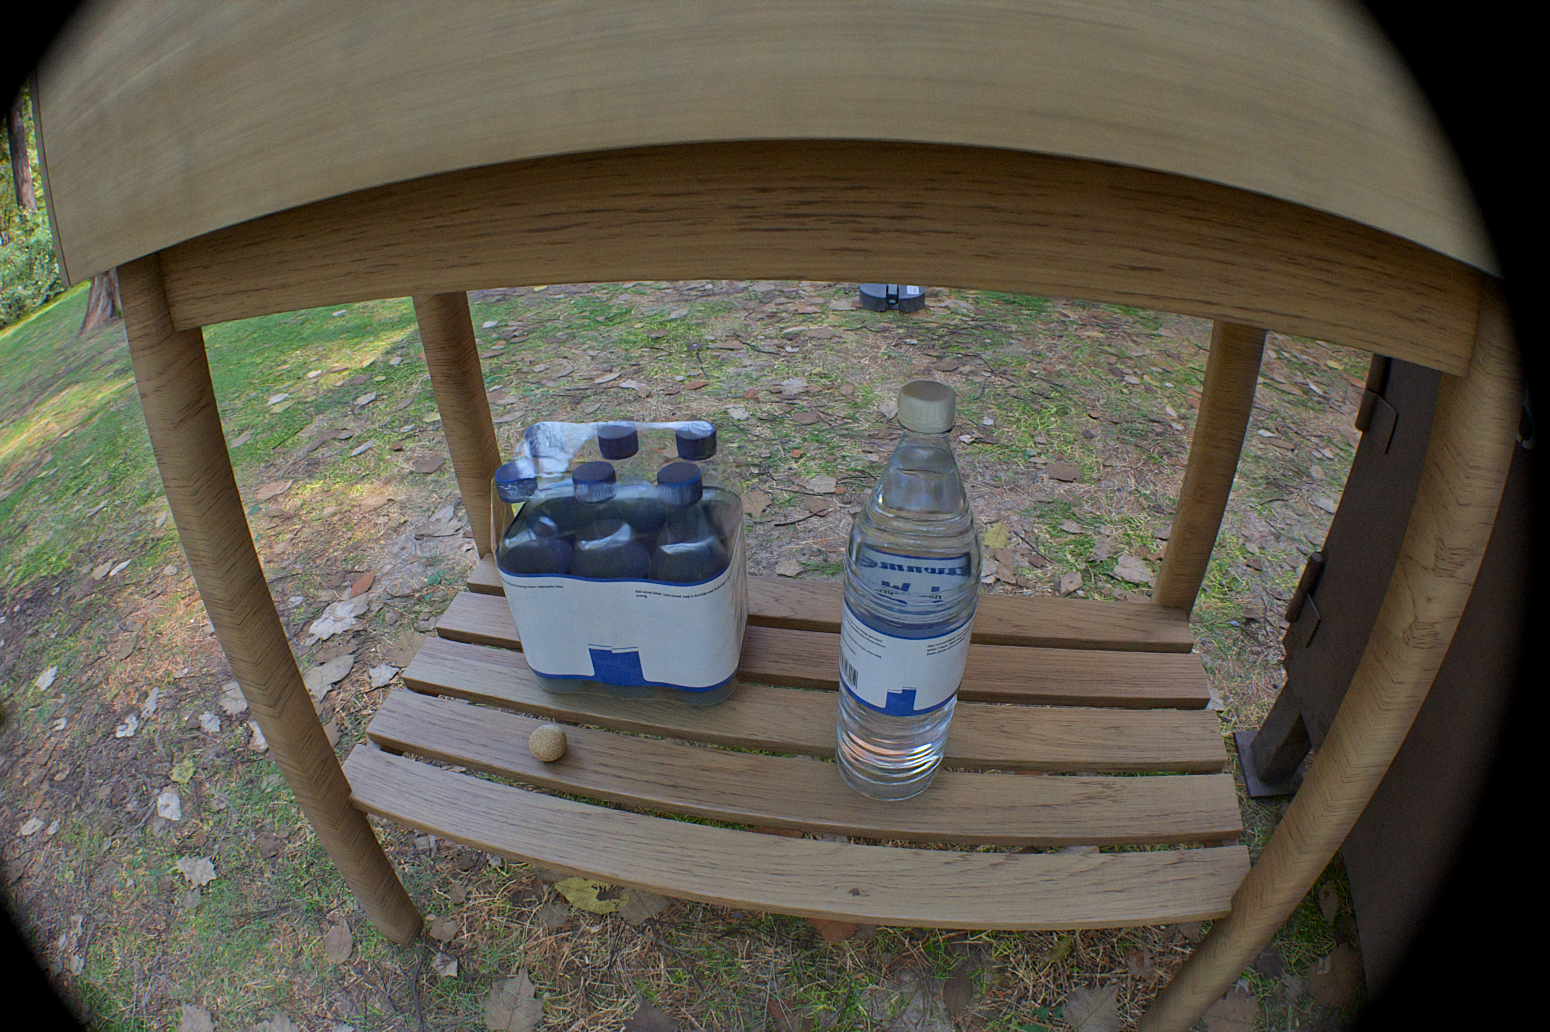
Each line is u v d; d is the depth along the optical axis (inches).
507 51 7.43
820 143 8.81
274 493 58.32
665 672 23.97
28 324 247.32
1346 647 21.13
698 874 19.46
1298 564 40.35
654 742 23.68
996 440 56.46
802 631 27.59
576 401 67.18
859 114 7.16
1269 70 5.35
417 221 10.59
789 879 19.12
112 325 153.13
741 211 9.58
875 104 7.06
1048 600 27.67
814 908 18.27
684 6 6.81
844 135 7.34
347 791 21.71
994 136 6.92
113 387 98.14
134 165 9.10
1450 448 8.01
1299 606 25.33
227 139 8.62
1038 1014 21.38
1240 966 15.11
